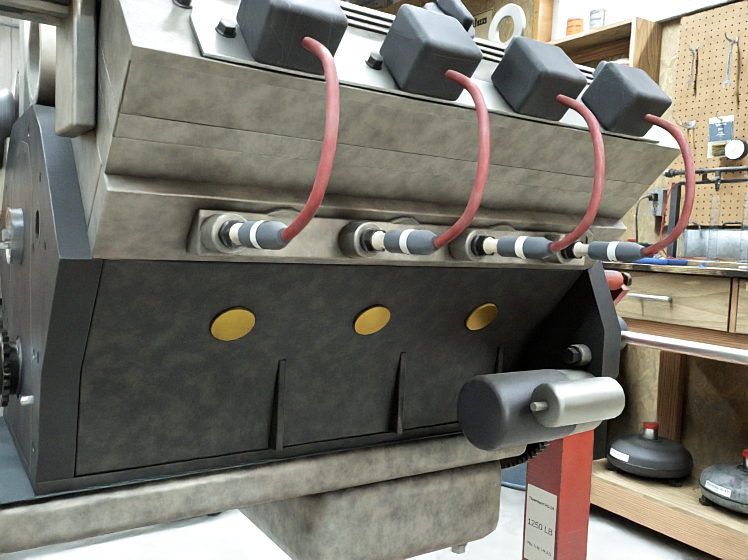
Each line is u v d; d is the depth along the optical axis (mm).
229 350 599
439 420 769
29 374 582
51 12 450
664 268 2076
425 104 493
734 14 2494
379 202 551
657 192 2714
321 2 413
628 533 2290
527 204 639
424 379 742
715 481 2096
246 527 2193
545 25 3337
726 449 2531
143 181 449
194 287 529
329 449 693
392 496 756
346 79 454
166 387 585
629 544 2205
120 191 435
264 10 399
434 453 764
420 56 457
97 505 568
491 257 618
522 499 2546
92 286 488
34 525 543
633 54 2670
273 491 656
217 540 2092
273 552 2029
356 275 599
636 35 2670
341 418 694
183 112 424
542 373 706
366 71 474
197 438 612
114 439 571
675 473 2291
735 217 2483
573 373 728
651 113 596
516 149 570
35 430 549
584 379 668
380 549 751
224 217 452
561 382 648
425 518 783
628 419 2877
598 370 738
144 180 450
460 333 738
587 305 750
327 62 378
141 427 581
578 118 590
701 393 2611
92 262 473
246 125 449
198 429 610
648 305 2150
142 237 472
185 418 601
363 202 541
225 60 410
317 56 393
